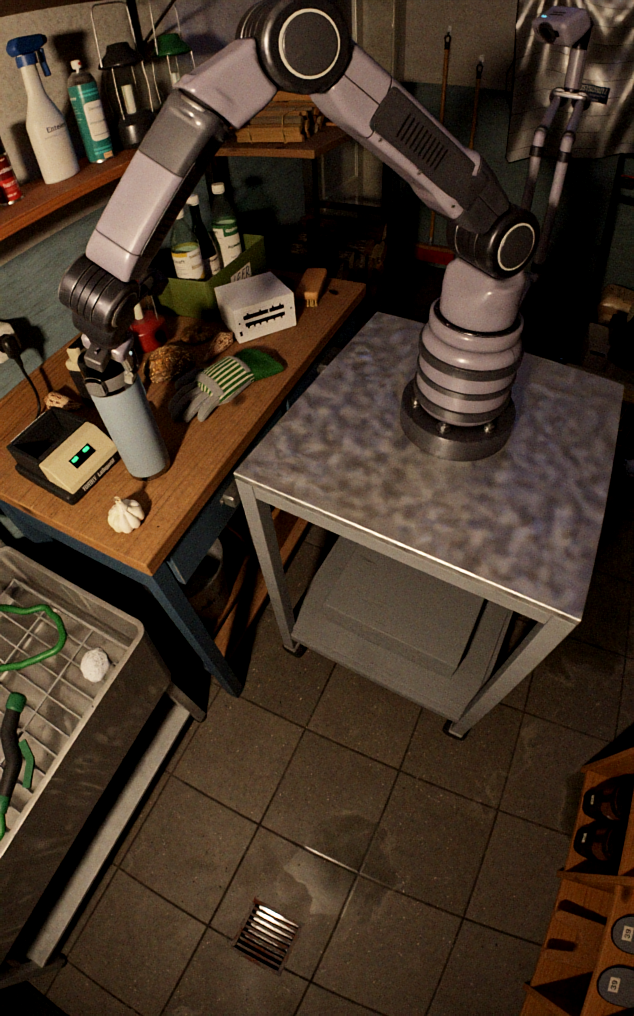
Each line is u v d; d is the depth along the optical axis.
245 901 1.054
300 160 1.650
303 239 1.671
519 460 0.776
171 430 0.907
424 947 0.963
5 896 0.636
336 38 0.305
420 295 2.835
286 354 1.043
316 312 1.152
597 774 1.147
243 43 0.298
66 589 0.940
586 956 0.837
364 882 1.074
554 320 2.625
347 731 1.326
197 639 1.019
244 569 1.548
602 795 1.036
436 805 1.183
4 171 0.644
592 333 2.016
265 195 1.536
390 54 1.990
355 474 0.774
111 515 0.742
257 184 1.471
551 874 1.041
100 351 0.495
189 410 0.902
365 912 1.027
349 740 1.310
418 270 3.057
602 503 0.711
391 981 0.917
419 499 0.736
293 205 1.725
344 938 0.990
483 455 0.774
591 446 0.789
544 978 0.851
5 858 0.616
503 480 0.751
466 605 1.212
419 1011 0.866
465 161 0.443
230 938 0.996
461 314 0.625
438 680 1.193
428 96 2.278
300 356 1.035
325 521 0.753
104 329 0.411
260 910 1.039
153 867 1.106
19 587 1.037
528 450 0.790
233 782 1.249
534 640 0.687
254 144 1.120
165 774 1.264
